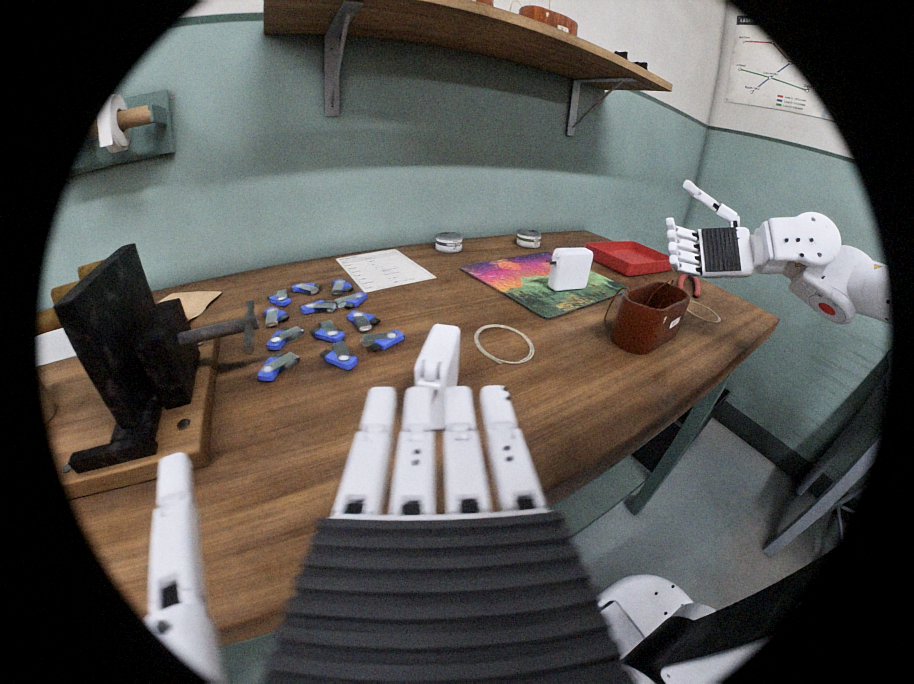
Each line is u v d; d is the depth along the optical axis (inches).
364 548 3.08
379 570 2.83
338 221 28.27
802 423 44.11
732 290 52.88
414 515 3.75
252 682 18.53
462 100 27.77
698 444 54.72
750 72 37.36
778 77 33.90
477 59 26.14
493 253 31.84
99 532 6.89
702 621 11.92
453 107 27.77
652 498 45.45
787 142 36.95
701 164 51.48
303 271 25.86
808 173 35.72
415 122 26.95
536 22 18.10
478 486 4.60
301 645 1.99
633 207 47.70
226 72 17.62
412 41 22.41
